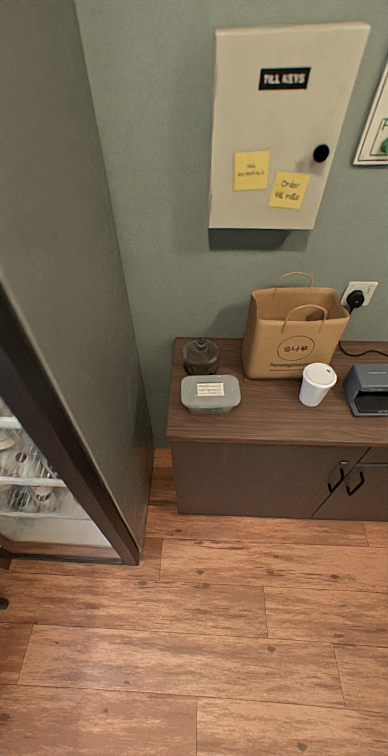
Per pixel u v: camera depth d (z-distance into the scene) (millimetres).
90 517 907
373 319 1118
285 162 707
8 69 404
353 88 674
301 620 1359
